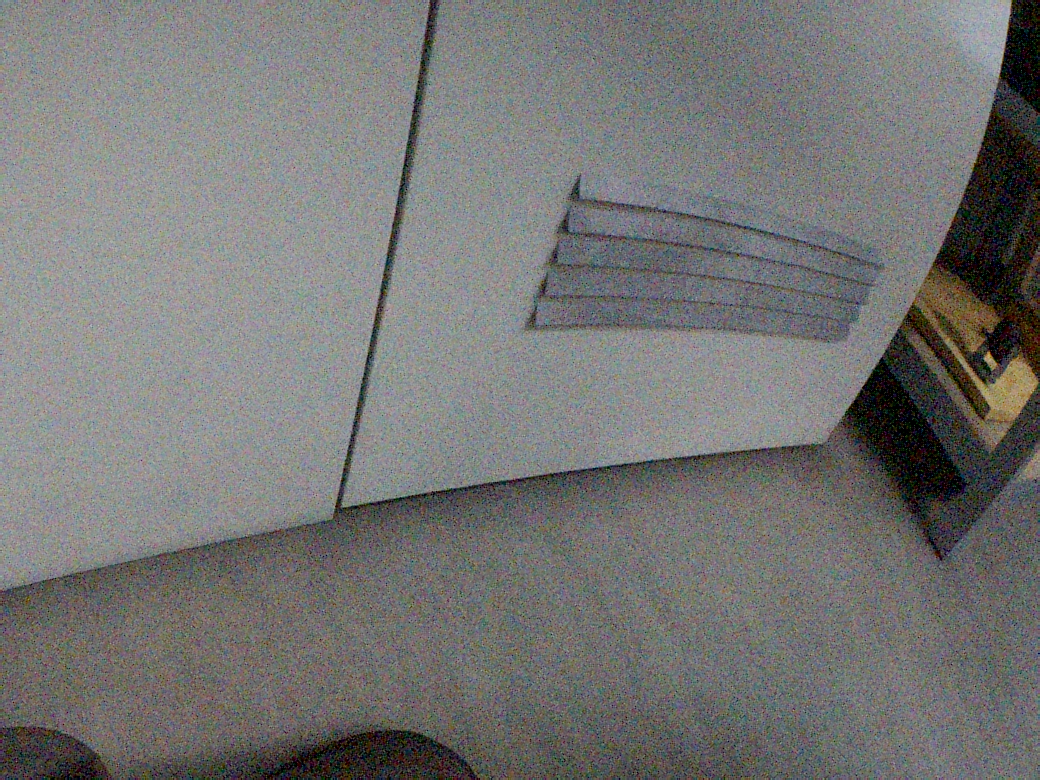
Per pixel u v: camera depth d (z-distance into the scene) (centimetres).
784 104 23.1
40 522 43.6
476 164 28.2
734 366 44.4
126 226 28.2
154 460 41.7
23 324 31.3
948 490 58.6
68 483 41.4
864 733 44.7
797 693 46.2
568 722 45.1
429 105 25.1
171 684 45.8
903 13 11.8
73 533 45.4
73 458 39.9
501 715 45.2
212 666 46.4
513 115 25.7
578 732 44.8
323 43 21.9
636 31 20.7
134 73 21.9
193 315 33.5
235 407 39.6
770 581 50.5
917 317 49.8
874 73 18.3
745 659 47.3
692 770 43.6
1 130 22.6
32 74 20.8
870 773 43.3
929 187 25.8
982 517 46.0
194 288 32.1
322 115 25.1
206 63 22.1
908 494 57.1
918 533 54.6
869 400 63.7
